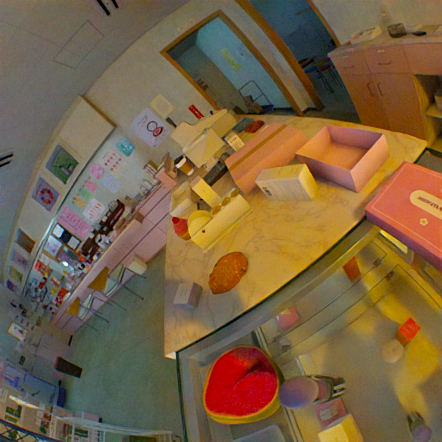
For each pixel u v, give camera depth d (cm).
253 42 210.1
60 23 69.0
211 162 89.1
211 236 48.1
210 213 49.0
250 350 21.2
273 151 47.0
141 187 294.2
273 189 39.6
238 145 73.0
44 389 208.1
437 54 34.3
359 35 83.6
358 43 82.0
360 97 117.7
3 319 262.0
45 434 87.2
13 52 54.5
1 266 284.3
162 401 124.8
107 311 326.0
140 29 166.5
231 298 34.4
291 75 232.8
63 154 224.3
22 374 191.6
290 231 34.7
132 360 186.0
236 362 21.2
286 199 39.8
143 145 263.7
